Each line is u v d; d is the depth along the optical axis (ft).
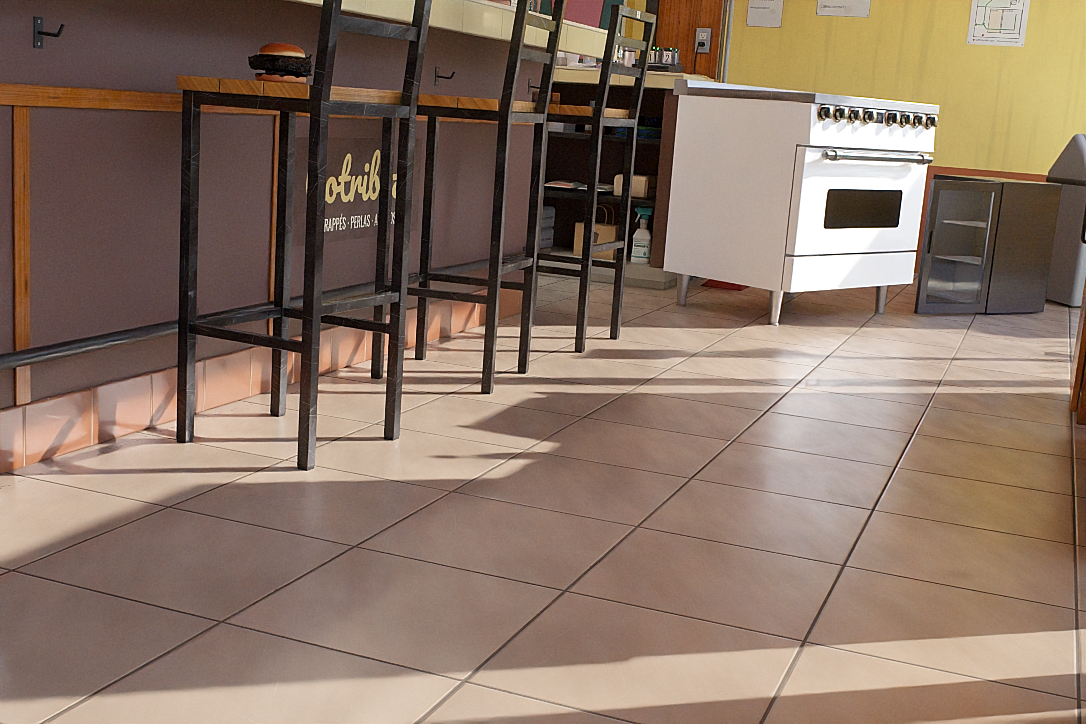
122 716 5.384
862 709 5.946
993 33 23.608
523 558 7.608
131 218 9.375
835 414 12.041
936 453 10.839
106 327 9.284
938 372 14.558
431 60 13.394
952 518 9.025
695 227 17.712
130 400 9.597
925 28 24.033
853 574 7.743
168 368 9.977
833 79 24.778
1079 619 7.274
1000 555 8.296
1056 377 14.779
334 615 6.581
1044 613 7.328
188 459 9.115
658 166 20.942
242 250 10.719
